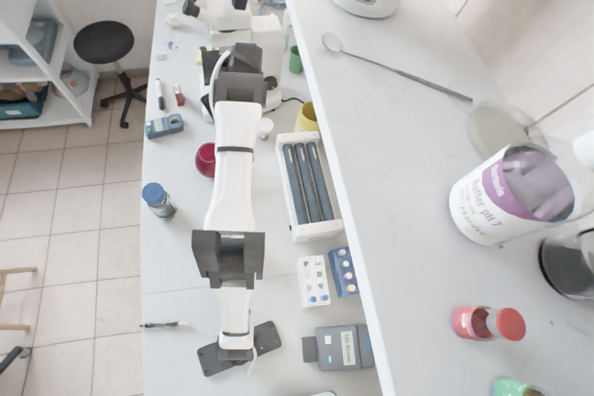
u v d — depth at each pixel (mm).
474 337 182
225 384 625
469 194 213
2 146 1695
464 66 334
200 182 823
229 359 543
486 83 327
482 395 188
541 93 280
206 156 762
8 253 1451
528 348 205
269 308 710
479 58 346
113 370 1305
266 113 951
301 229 710
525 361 201
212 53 827
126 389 1281
